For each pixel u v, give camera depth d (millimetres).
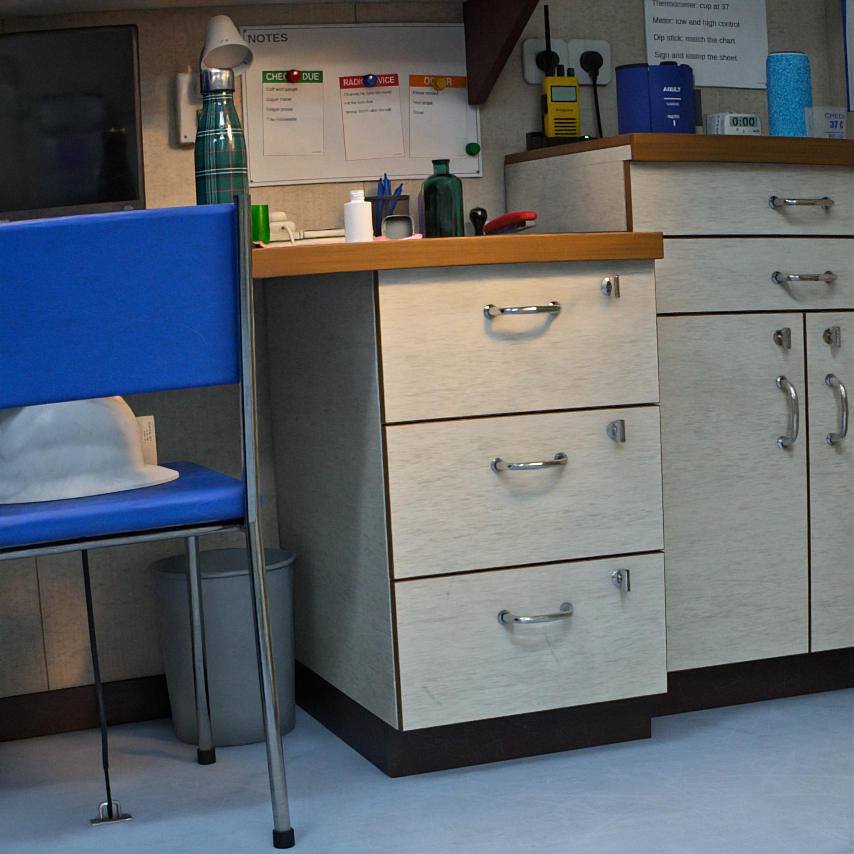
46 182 2481
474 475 2398
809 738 2635
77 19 2571
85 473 2190
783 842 2189
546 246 2318
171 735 2825
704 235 2554
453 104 2836
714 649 2742
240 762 2653
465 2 2782
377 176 2824
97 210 2523
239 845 2277
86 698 2875
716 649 2743
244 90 2700
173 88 2662
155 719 2931
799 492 2727
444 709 2471
